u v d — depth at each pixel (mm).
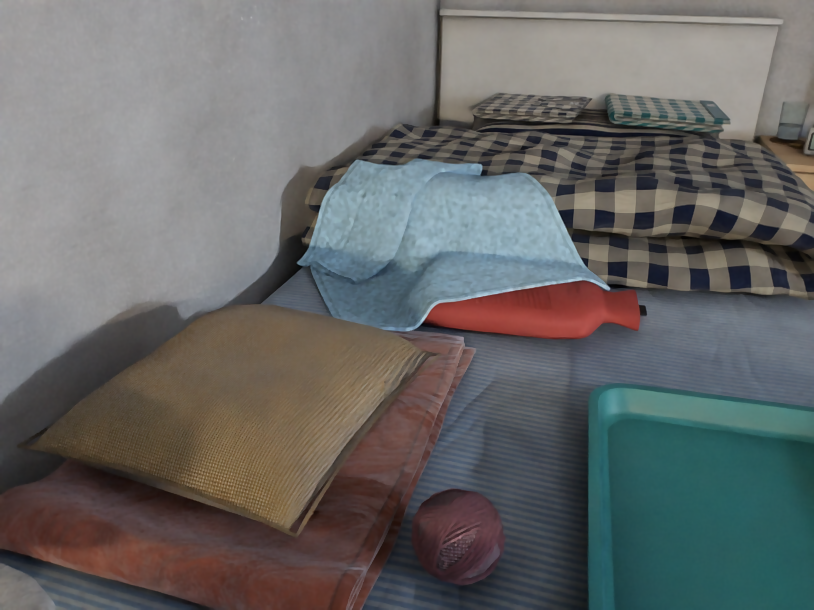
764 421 788
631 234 1154
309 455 613
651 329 1036
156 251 954
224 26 1043
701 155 1463
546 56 2165
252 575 552
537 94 2219
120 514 619
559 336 964
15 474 762
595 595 542
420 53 2084
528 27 2146
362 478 683
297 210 1383
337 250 1252
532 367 934
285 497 578
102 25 799
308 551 591
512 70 2210
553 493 708
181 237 1007
